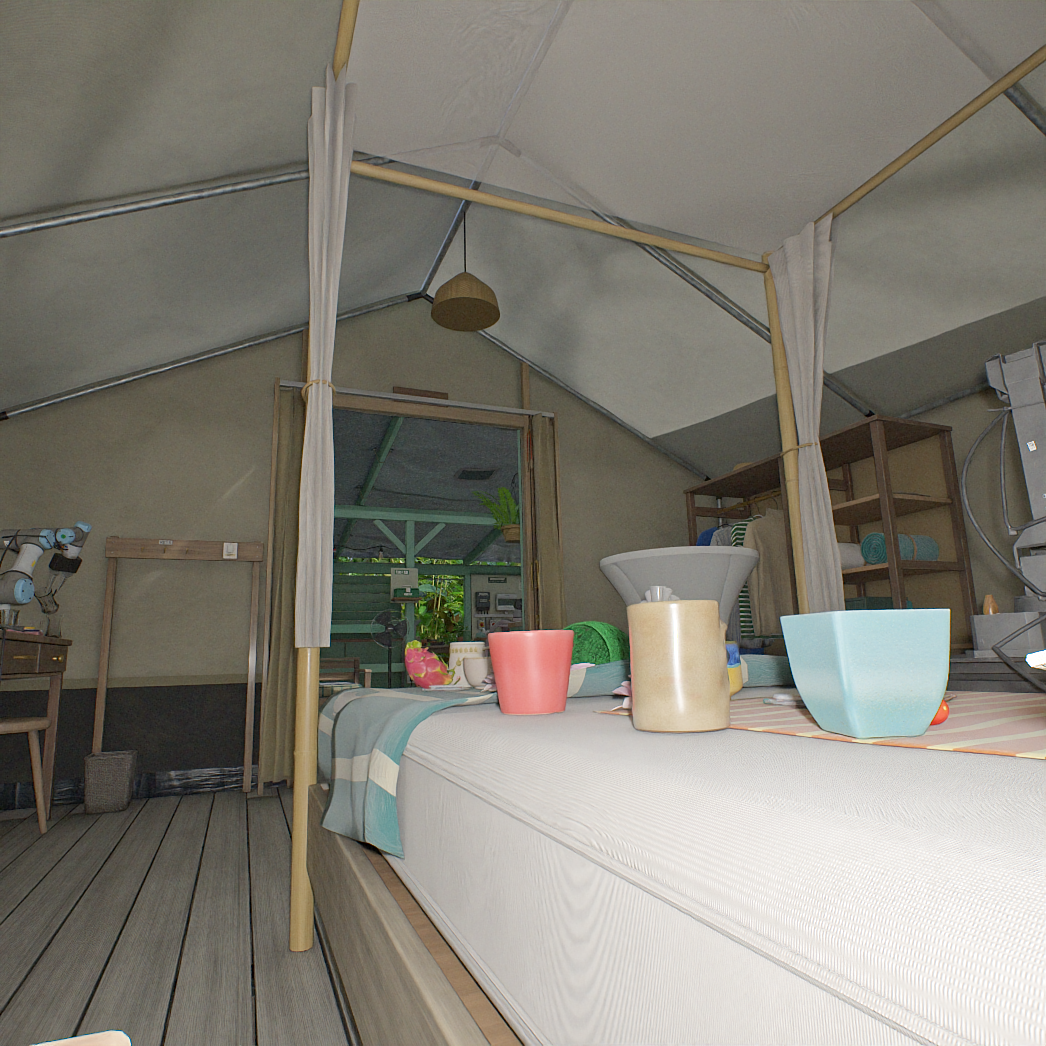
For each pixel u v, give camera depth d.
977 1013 0.180
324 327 1.626
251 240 2.865
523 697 0.774
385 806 0.794
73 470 3.307
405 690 1.449
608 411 4.606
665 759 0.429
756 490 4.272
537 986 0.435
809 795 0.310
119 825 2.664
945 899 0.205
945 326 2.925
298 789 1.524
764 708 0.746
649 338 3.765
